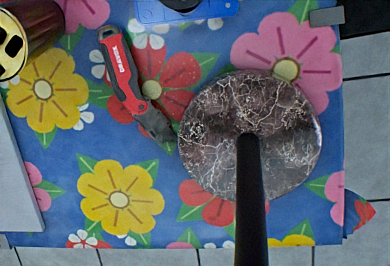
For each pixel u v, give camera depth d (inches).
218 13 15.76
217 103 17.22
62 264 68.66
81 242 25.02
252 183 13.75
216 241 21.22
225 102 17.06
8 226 26.25
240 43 16.70
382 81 38.51
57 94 21.32
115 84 18.57
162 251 59.33
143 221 22.55
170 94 18.92
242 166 15.03
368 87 39.37
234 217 20.21
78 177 23.03
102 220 23.65
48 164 23.47
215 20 16.73
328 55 15.40
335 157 16.92
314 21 15.06
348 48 38.75
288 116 16.18
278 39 15.99
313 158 16.43
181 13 16.41
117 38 18.05
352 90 40.22
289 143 16.62
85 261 66.26
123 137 20.86
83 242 24.96
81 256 66.13
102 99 20.43
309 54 15.71
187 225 21.53
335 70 15.51
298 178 17.06
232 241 20.83
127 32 18.50
